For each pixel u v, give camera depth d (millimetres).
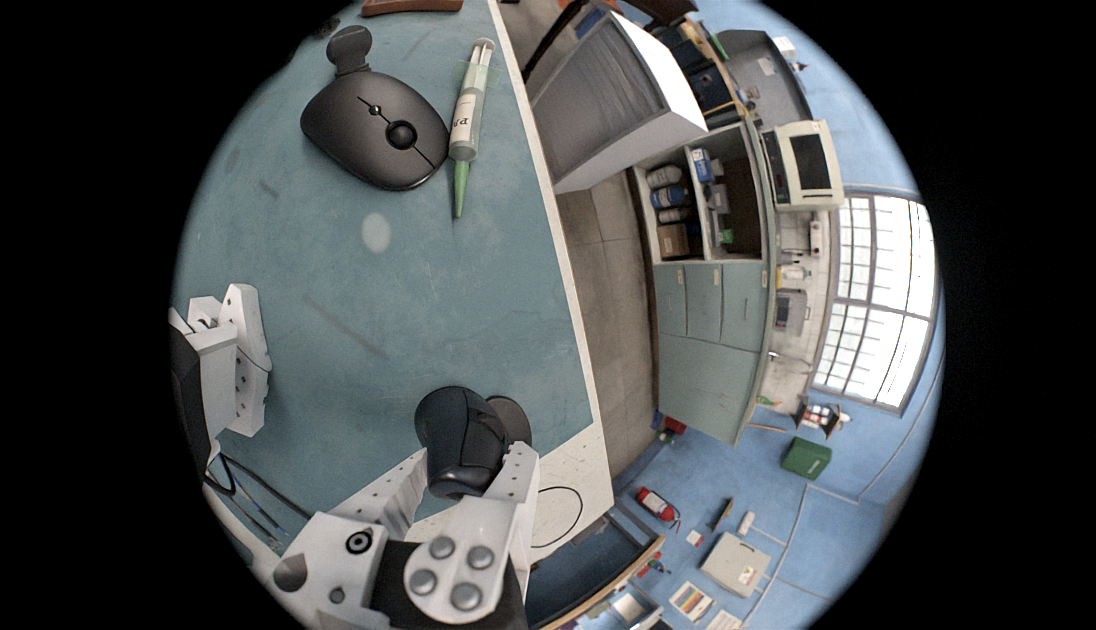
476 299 120
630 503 1503
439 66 62
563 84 429
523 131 110
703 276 1020
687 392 1397
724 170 957
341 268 74
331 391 77
